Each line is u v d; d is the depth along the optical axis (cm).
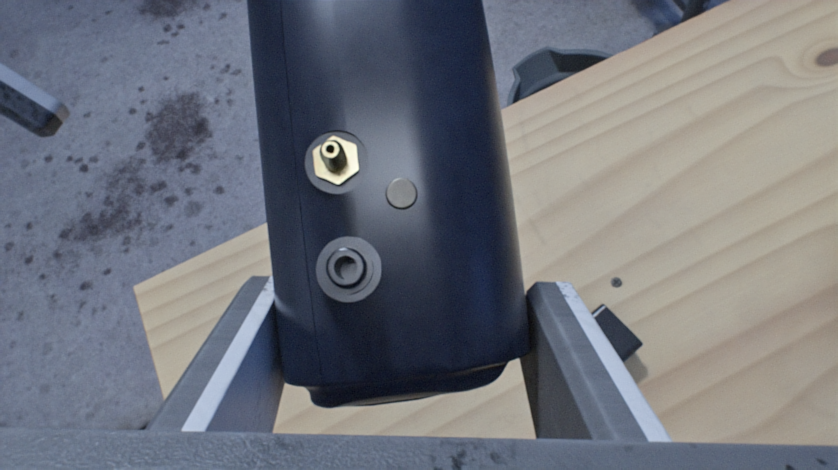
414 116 9.4
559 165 47.0
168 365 44.8
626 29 154.2
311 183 9.4
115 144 161.7
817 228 42.3
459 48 9.9
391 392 9.5
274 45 10.0
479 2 10.9
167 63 170.6
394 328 9.2
